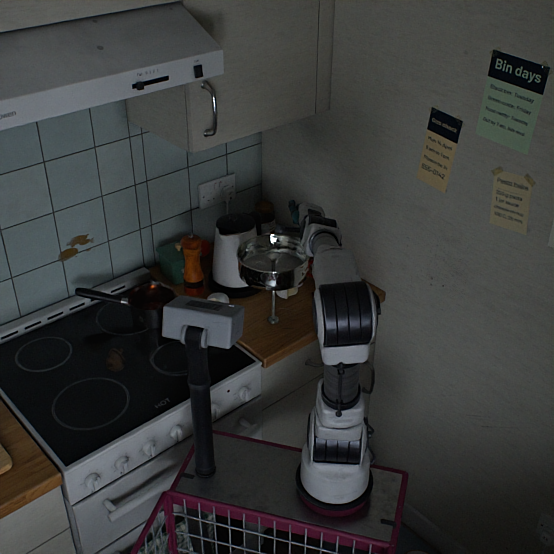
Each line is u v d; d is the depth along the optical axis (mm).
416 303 2162
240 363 1957
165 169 2218
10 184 1895
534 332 1870
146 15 1593
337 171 2215
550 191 1686
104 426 1755
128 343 2026
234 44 1803
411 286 2152
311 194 2349
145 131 2110
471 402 2139
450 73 1776
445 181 1909
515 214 1781
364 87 2006
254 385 1991
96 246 2164
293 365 2107
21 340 2034
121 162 2099
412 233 2070
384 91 1957
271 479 1674
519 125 1683
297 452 1744
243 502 1618
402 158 1996
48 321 2106
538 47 1580
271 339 2037
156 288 2160
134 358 1971
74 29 1493
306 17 1926
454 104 1800
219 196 2404
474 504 2297
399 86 1911
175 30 1592
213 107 1789
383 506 1611
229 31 1776
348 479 1531
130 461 1776
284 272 1904
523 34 1595
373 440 2588
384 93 1959
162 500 1575
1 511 1553
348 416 1398
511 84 1660
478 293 1965
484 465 2196
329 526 1566
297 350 2051
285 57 1935
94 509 1752
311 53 1993
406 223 2073
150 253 2317
